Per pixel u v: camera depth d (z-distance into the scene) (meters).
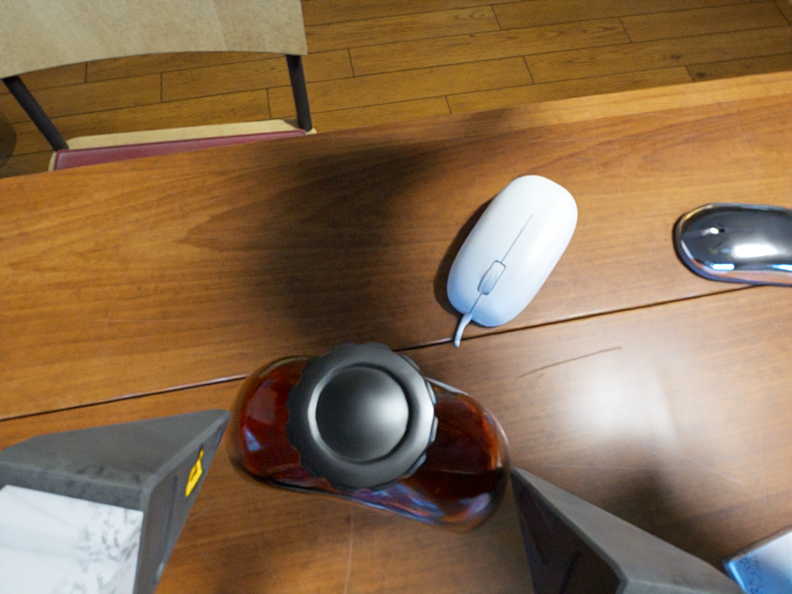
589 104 0.412
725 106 0.414
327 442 0.100
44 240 0.355
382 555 0.281
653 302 0.344
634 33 1.493
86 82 1.384
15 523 0.073
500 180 0.381
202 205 0.368
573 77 1.419
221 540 0.283
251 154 0.387
